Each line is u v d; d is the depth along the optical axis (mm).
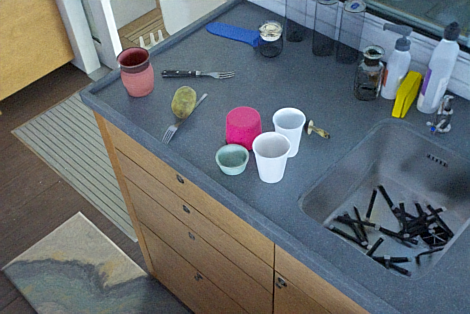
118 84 1378
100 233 2204
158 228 1612
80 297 2014
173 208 1399
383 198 1305
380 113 1238
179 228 1465
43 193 2380
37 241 2208
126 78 1289
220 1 2694
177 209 1381
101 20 2654
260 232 1065
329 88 1308
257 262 1204
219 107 1292
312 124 1209
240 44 1454
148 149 1235
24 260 2143
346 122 1226
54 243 2187
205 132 1238
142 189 1493
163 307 1962
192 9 2643
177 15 2748
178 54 1444
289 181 1123
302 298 1143
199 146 1210
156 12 3290
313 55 1399
